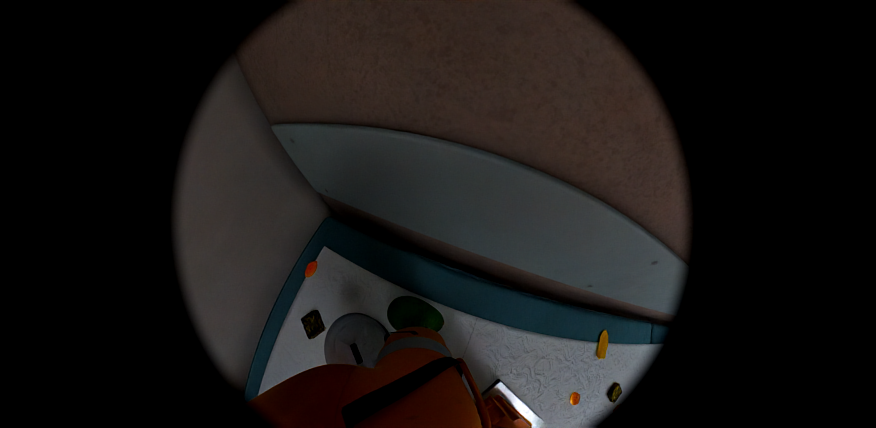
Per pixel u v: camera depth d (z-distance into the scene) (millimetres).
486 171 131
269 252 284
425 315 231
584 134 76
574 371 193
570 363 206
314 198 391
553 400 166
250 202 215
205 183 112
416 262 337
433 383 67
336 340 172
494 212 171
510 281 380
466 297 300
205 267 123
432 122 124
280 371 183
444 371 81
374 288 306
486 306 290
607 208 99
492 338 257
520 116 91
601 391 140
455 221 219
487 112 99
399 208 252
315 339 240
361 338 206
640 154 56
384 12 54
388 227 385
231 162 152
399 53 80
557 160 103
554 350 229
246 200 204
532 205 139
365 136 148
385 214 294
